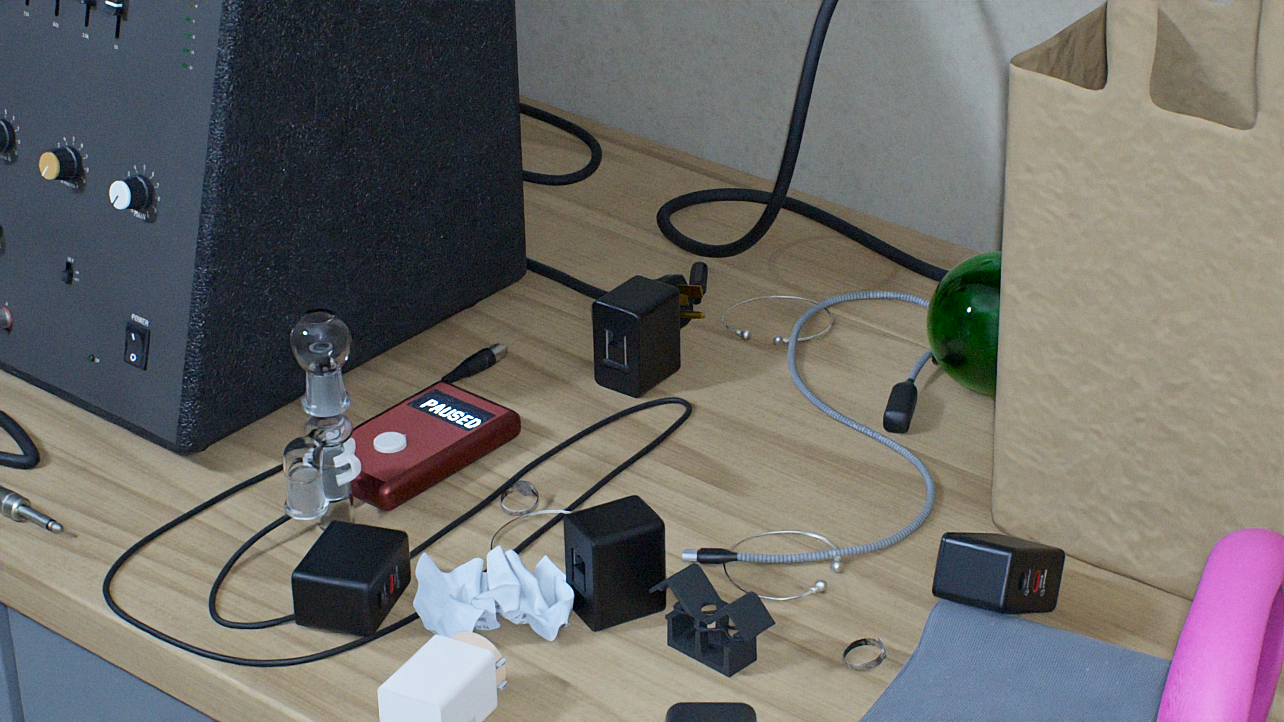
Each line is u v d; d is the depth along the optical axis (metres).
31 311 1.596
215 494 1.535
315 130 1.533
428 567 1.440
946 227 1.793
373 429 1.555
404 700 1.322
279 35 1.490
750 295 1.717
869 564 1.466
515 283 1.735
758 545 1.483
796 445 1.568
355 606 1.404
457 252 1.653
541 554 1.479
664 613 1.432
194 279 1.509
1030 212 1.390
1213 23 1.433
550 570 1.445
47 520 1.498
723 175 1.858
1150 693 1.347
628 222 1.803
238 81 1.478
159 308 1.529
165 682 1.428
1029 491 1.463
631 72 1.918
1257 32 1.421
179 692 1.424
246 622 1.425
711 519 1.505
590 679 1.385
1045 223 1.388
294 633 1.422
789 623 1.422
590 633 1.418
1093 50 1.431
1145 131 1.330
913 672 1.377
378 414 1.570
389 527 1.504
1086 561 1.461
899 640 1.408
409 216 1.612
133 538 1.499
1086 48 1.424
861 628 1.418
